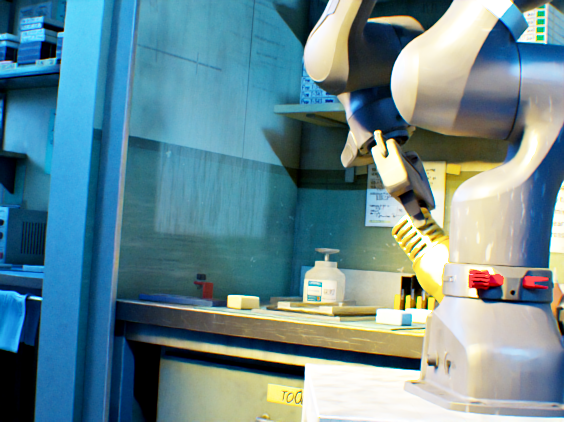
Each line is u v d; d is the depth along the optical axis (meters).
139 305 1.801
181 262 2.074
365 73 1.320
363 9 1.262
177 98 2.046
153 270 2.004
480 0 1.003
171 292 2.051
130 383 1.873
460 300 1.013
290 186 2.395
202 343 1.749
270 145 2.322
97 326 1.837
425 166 2.220
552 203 1.031
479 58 1.007
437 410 0.915
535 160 1.011
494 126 1.036
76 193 1.857
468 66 1.009
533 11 1.891
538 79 1.013
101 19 1.857
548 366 0.930
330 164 2.372
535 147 1.015
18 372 2.894
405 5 2.285
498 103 1.017
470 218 1.025
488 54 1.008
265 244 2.319
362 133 1.408
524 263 1.007
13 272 2.300
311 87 2.178
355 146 1.434
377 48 1.318
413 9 2.272
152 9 1.973
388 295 2.248
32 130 3.006
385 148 1.323
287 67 2.368
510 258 1.005
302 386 1.668
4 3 3.144
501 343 0.939
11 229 2.715
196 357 1.946
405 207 1.350
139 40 1.946
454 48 1.014
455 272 1.029
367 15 1.273
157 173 2.004
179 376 1.825
